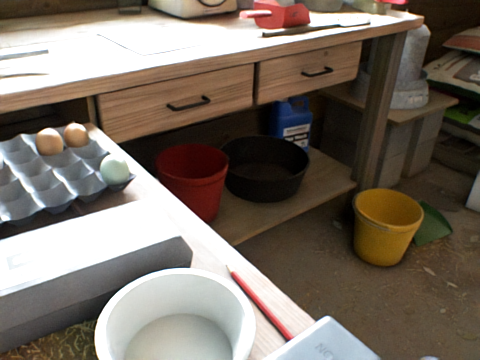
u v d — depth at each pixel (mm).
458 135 2443
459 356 1405
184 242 512
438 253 1825
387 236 1643
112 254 469
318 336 339
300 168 1864
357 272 1711
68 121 1115
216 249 588
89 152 763
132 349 446
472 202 2092
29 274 439
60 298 444
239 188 1714
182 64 1015
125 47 1079
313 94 2297
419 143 2227
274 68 1222
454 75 2322
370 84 1681
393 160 2133
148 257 486
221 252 583
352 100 2122
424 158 2344
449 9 2752
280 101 1914
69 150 742
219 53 1072
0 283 428
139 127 1034
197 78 1075
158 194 692
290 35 1247
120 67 955
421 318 1530
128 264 476
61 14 1358
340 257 1780
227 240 1533
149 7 1496
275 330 480
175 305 483
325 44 1287
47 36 1140
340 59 1382
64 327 465
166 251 496
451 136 2519
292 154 1916
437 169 2419
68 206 657
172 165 1655
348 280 1672
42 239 485
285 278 1668
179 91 1060
